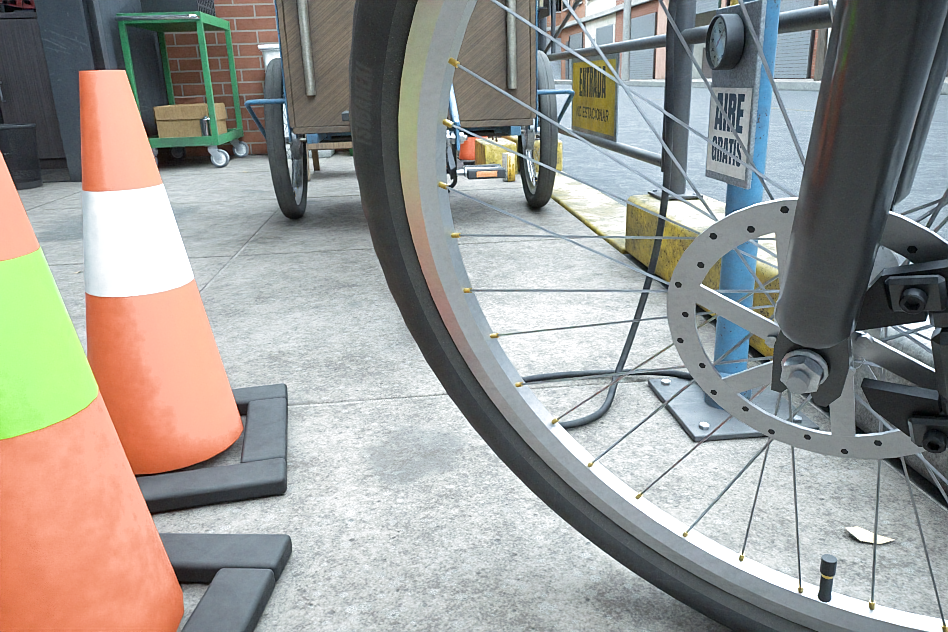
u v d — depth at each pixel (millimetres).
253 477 803
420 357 1198
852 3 240
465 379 598
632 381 1082
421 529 740
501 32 1956
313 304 1505
